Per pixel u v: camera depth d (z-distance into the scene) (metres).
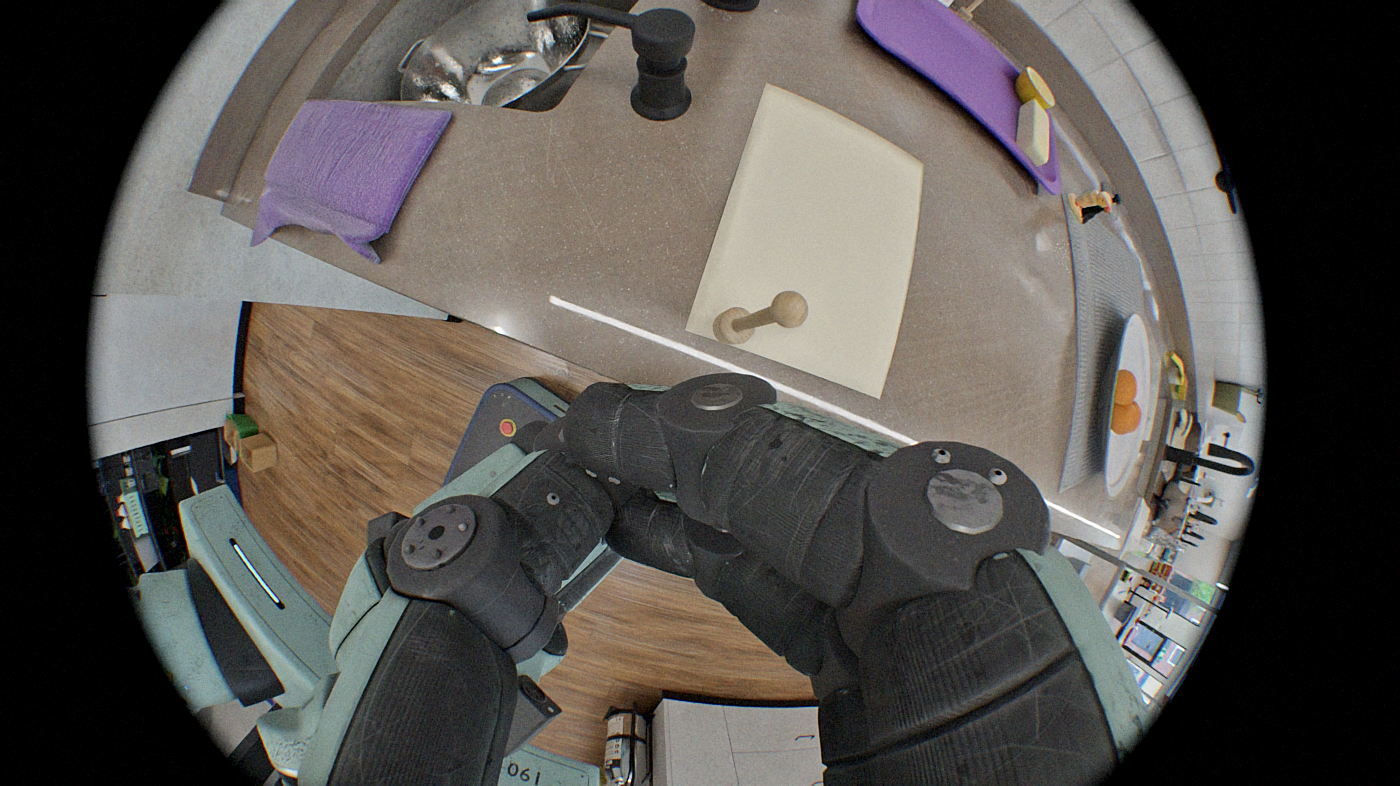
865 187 0.208
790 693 1.307
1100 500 0.271
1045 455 0.243
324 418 1.057
